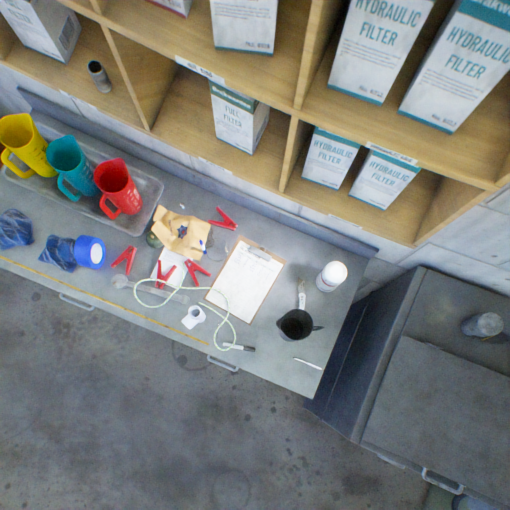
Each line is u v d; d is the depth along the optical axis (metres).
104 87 0.783
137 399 2.091
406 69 0.559
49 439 2.053
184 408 2.091
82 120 1.253
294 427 2.094
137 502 2.021
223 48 0.551
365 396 1.143
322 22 0.443
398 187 0.693
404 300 1.185
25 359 2.106
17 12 0.715
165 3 0.550
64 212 1.294
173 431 2.073
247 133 0.725
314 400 1.805
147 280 1.271
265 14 0.498
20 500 2.011
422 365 1.119
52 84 0.795
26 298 2.151
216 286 1.271
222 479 2.046
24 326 2.130
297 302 1.276
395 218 0.780
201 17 0.561
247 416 2.095
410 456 1.083
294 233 1.309
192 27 0.558
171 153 1.214
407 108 0.536
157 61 0.724
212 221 1.290
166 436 2.069
